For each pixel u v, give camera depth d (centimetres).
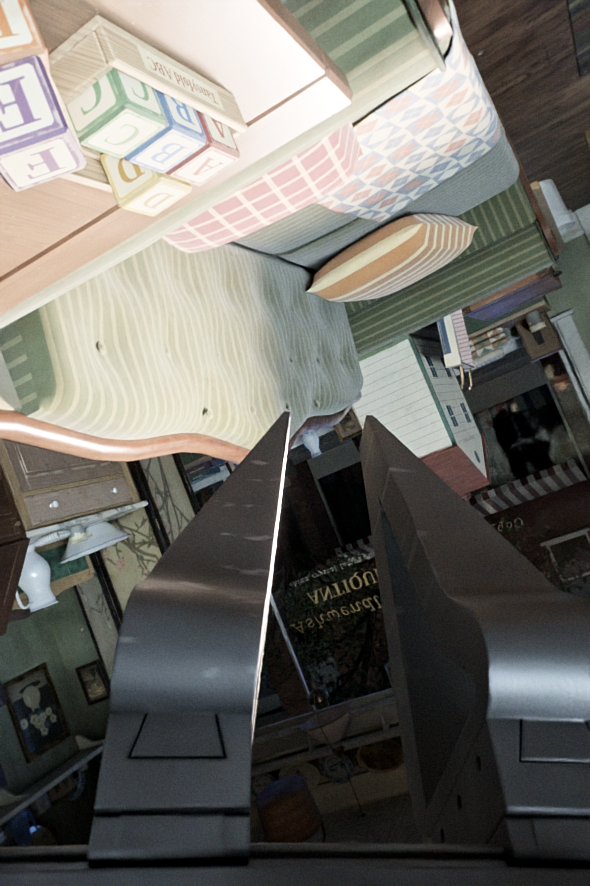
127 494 386.6
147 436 139.6
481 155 191.1
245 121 63.4
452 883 9.7
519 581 13.1
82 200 65.5
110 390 125.3
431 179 191.2
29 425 115.4
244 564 12.9
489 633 11.2
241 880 9.5
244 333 175.8
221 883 9.5
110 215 70.0
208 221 126.6
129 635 10.7
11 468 324.5
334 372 225.7
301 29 57.9
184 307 154.3
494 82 268.4
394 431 294.8
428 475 15.6
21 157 40.1
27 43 39.8
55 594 376.7
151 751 10.4
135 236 97.9
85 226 70.6
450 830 12.6
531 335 495.2
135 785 10.1
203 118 54.7
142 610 11.0
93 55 45.6
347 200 180.1
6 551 297.3
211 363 159.4
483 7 219.3
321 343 223.1
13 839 549.1
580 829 10.3
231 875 9.6
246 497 14.5
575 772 10.7
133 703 10.7
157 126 49.4
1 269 72.1
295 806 398.5
